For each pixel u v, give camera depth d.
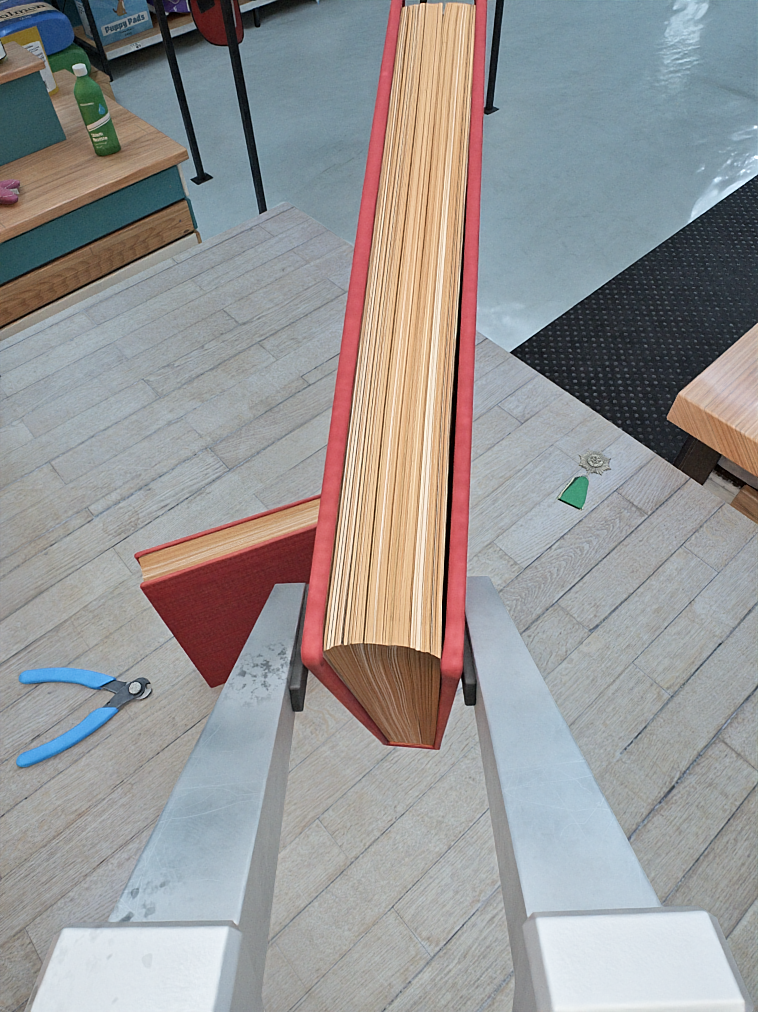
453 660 0.117
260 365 0.866
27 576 0.695
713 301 2.249
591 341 2.149
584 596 0.667
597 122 2.968
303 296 0.944
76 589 0.685
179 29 3.396
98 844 0.548
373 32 3.589
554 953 0.070
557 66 3.301
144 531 0.724
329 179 2.744
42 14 2.780
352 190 2.693
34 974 0.497
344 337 0.147
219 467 0.772
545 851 0.084
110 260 1.816
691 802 0.555
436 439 0.138
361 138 2.931
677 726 0.591
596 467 0.755
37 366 0.876
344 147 2.890
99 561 0.704
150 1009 0.067
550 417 0.803
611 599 0.664
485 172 2.747
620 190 2.650
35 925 0.515
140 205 1.778
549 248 2.441
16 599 0.680
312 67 3.357
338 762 0.582
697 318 2.201
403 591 0.125
